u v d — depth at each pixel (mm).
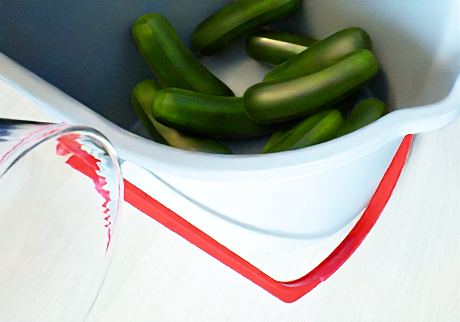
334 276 407
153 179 292
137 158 205
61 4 361
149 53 426
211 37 502
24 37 343
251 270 312
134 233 422
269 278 324
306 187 261
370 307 392
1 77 233
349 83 419
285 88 414
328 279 405
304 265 412
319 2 505
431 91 304
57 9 360
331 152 211
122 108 465
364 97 537
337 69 420
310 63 463
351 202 351
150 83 461
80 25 384
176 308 383
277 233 346
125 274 398
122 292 389
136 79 469
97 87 425
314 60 461
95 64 414
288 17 556
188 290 393
